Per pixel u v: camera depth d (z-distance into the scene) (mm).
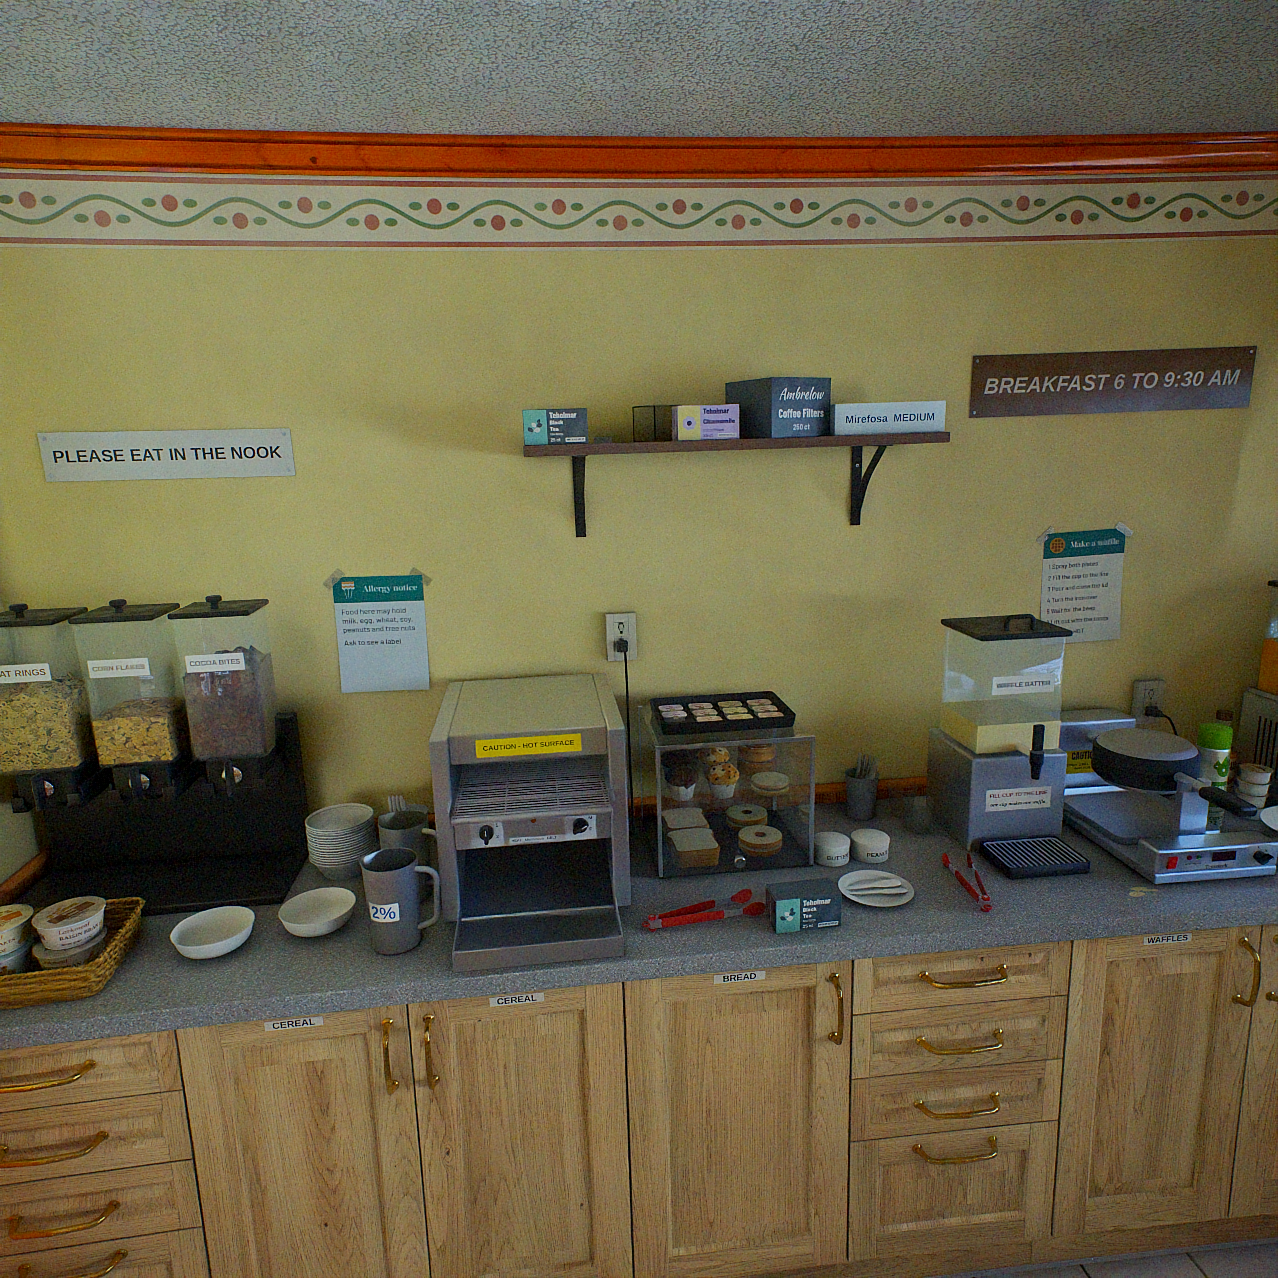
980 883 1788
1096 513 2170
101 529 1907
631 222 1897
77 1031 1493
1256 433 2173
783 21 1349
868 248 1968
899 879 1834
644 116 1710
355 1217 1684
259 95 1572
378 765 2094
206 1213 1642
